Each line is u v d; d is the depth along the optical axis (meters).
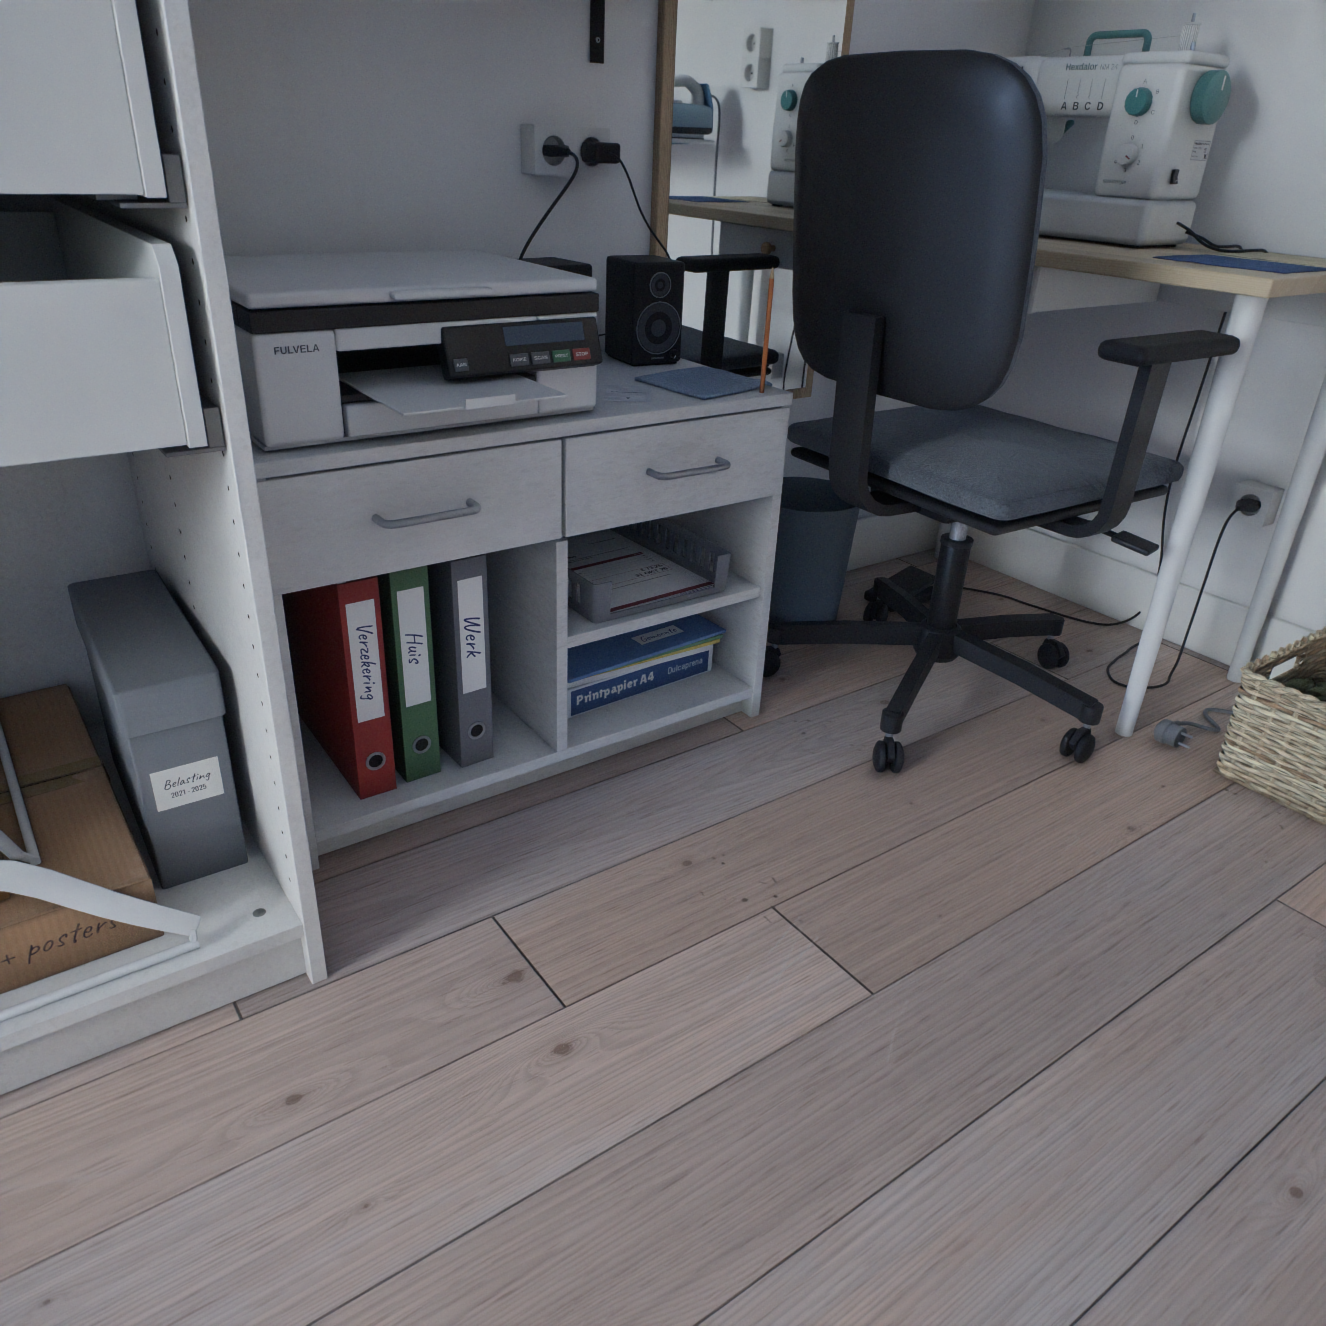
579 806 1.488
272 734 1.015
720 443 1.448
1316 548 1.821
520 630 1.512
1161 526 2.045
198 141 0.774
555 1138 0.997
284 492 1.113
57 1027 1.001
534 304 1.217
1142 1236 0.931
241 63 1.280
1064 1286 0.887
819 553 1.942
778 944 1.249
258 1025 1.106
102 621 1.188
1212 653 2.007
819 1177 0.971
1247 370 1.845
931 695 1.831
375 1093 1.035
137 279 0.797
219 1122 0.998
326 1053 1.077
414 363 1.297
